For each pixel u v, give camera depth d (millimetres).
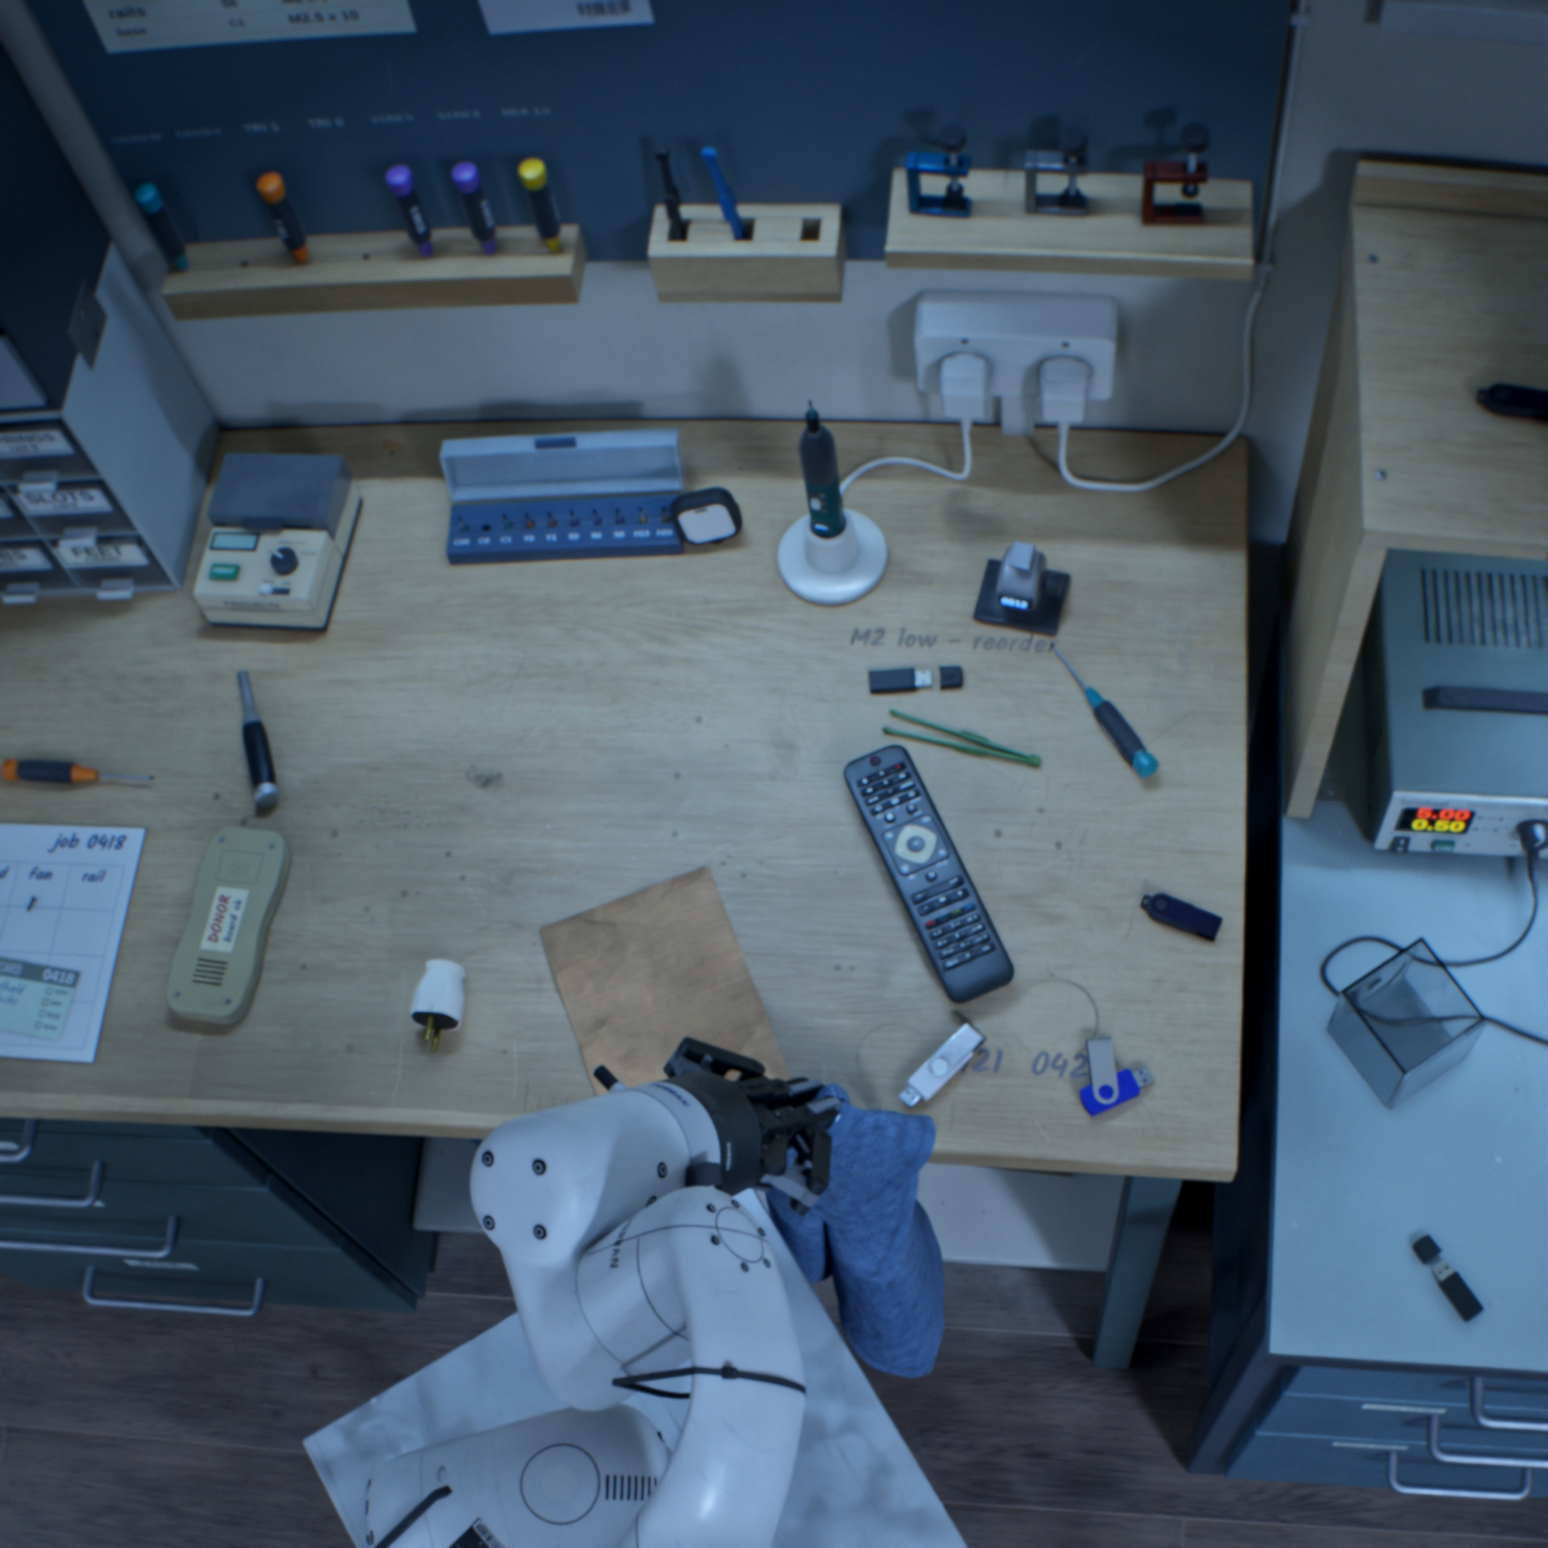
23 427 1452
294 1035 1486
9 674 1585
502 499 1576
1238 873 1447
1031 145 1231
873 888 1469
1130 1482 2254
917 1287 1524
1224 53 1133
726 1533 978
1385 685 1492
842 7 1129
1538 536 1160
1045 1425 2277
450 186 1307
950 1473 2274
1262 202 1257
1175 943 1439
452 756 1526
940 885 1442
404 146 1269
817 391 1536
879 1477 1404
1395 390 1192
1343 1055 1533
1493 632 1496
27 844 1543
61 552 1531
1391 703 1486
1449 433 1182
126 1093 1488
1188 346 1438
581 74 1198
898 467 1549
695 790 1500
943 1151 1421
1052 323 1390
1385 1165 1511
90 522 1513
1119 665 1493
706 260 1307
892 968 1454
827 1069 1441
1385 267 1214
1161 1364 2280
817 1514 1402
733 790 1497
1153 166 1193
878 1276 1457
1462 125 1183
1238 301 1382
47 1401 2392
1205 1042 1420
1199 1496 2243
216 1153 1691
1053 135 1220
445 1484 1111
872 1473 1405
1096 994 1436
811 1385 1423
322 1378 2366
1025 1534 2252
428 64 1194
